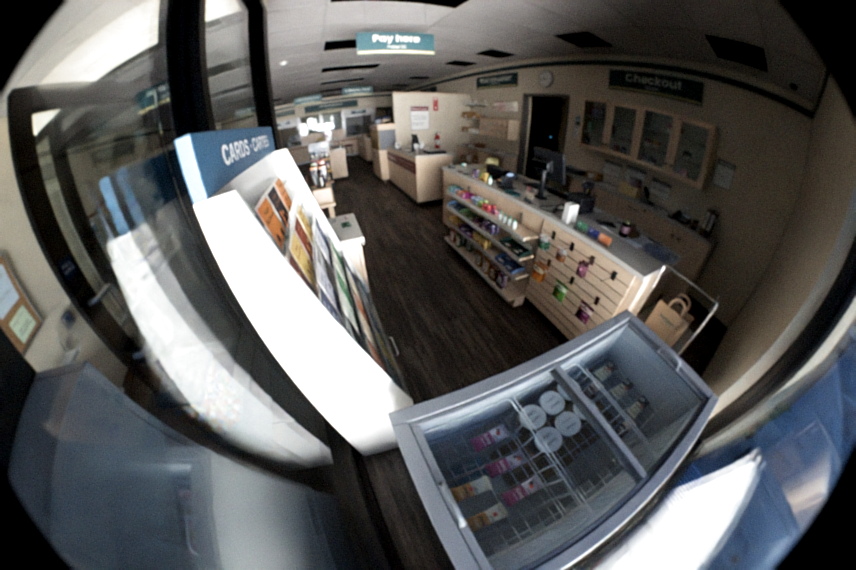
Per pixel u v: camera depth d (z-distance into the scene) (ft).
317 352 1.965
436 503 1.487
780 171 2.000
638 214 7.393
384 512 3.134
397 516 3.079
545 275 5.769
